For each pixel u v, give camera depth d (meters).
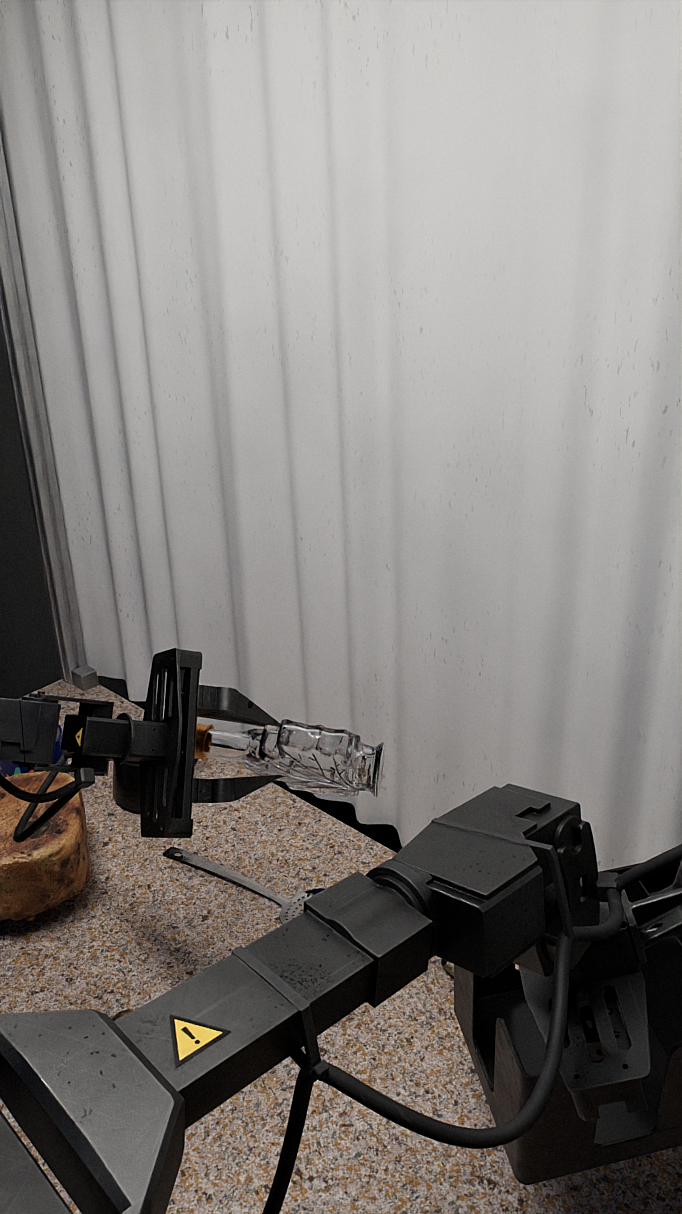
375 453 0.935
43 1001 0.902
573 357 0.741
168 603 1.275
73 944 0.966
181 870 1.063
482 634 0.918
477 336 0.803
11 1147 0.291
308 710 1.132
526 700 0.883
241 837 1.112
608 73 0.658
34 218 1.183
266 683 1.164
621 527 0.754
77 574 1.398
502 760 0.949
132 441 1.186
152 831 0.745
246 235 0.942
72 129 1.083
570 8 0.656
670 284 0.667
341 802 1.486
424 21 0.736
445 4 0.720
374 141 0.814
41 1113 0.309
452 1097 0.799
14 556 2.056
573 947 0.480
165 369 1.095
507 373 0.798
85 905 1.017
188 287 1.037
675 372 0.690
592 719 0.841
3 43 1.105
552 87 0.683
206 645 1.242
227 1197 0.727
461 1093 0.803
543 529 0.809
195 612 1.224
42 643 2.101
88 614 1.425
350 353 0.896
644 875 0.476
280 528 1.068
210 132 0.920
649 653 0.786
